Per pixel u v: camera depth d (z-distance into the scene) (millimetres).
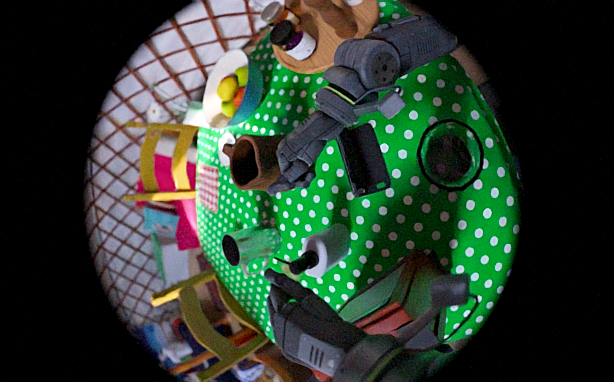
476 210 280
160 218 1970
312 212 500
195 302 744
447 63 272
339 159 443
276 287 201
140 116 1817
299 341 143
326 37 381
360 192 402
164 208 2047
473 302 278
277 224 578
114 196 2255
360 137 405
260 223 586
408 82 330
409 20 205
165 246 2657
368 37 211
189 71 1707
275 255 597
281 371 1144
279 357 1269
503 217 244
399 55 204
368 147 397
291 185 271
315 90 459
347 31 327
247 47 1703
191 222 1854
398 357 99
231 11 1179
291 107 508
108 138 1677
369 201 410
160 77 1593
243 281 724
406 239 368
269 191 250
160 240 2710
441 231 325
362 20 323
